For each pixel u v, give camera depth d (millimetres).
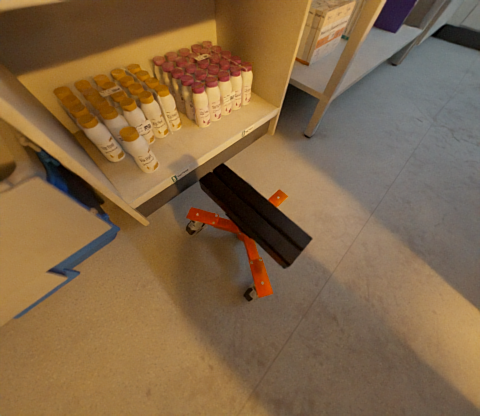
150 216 600
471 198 709
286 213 633
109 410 377
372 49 891
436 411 402
